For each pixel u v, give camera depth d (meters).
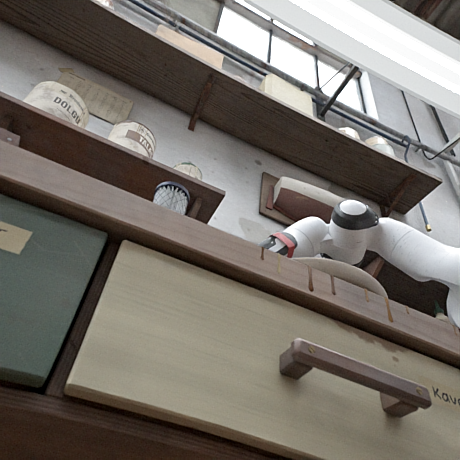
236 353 0.406
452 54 2.299
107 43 1.881
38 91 1.345
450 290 1.052
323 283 0.500
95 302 0.398
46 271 0.374
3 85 1.647
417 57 2.335
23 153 0.425
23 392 0.331
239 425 0.366
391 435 0.429
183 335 0.393
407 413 0.436
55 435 0.359
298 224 1.186
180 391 0.360
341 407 0.423
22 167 0.414
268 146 2.154
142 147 1.366
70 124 1.249
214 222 1.691
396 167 2.171
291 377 0.414
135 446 0.363
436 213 2.562
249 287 0.465
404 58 2.303
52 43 1.912
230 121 2.076
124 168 1.325
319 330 0.471
